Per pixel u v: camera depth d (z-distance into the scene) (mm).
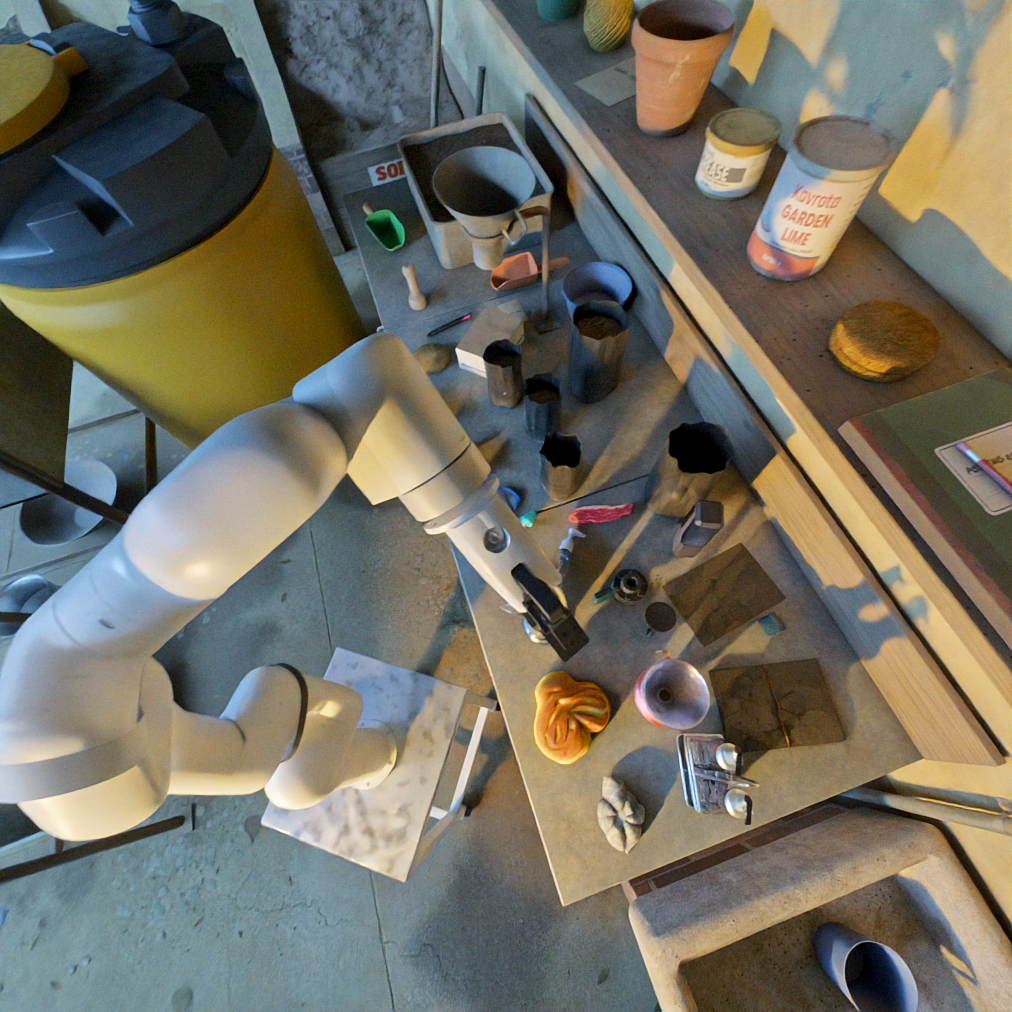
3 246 1057
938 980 848
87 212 1057
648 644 898
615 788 788
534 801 804
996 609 395
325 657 1726
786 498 908
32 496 1451
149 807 405
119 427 2247
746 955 880
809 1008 844
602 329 1006
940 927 836
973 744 688
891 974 805
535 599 353
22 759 307
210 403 1562
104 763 331
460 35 1995
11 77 1063
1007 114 455
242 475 273
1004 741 671
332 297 1676
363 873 1444
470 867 1432
